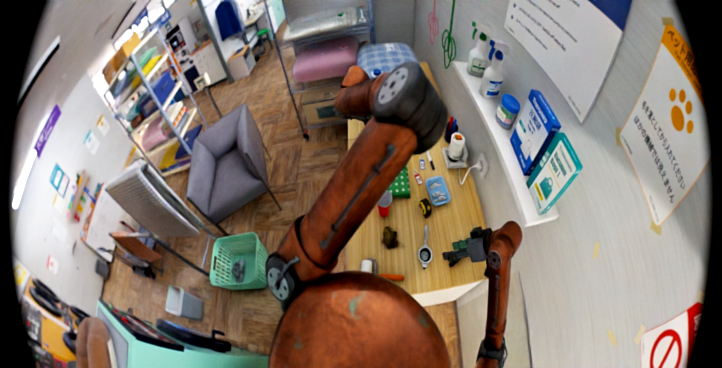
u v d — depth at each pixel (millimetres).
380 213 1011
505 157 561
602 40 169
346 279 375
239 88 3374
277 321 1513
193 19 2766
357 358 298
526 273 619
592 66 230
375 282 370
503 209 798
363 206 331
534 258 574
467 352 1129
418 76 260
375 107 315
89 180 1432
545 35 376
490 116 650
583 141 321
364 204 330
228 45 3226
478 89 728
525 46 488
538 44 420
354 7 1738
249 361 1038
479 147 988
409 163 1164
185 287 1668
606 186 248
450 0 980
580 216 351
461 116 1169
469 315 1151
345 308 341
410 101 266
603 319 218
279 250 392
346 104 523
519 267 669
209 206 1562
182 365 527
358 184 315
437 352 297
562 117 393
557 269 444
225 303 1591
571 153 319
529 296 586
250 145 1514
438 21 1248
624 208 187
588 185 316
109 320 326
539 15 370
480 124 946
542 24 372
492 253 461
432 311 1450
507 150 573
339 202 326
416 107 272
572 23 251
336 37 1976
